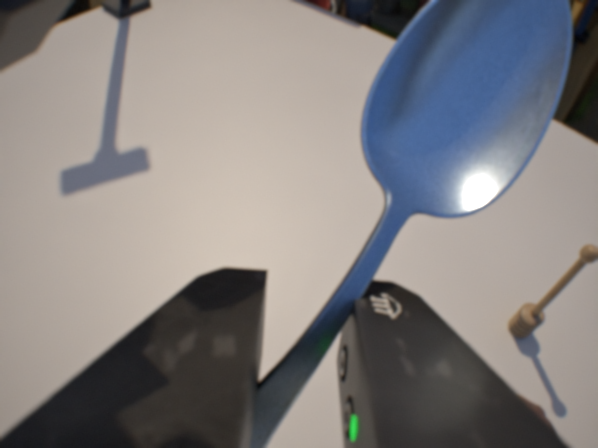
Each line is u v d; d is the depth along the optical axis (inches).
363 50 22.89
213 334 2.93
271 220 15.36
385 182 3.71
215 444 2.11
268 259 14.34
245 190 16.20
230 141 17.86
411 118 4.00
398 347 2.99
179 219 15.22
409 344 3.03
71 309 12.86
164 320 3.02
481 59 3.98
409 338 3.10
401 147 3.94
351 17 81.55
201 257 14.28
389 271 14.23
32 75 20.70
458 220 15.71
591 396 11.69
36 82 20.30
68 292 13.21
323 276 14.02
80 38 23.05
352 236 15.07
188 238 14.73
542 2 3.73
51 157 16.97
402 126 3.96
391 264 14.41
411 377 2.72
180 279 13.72
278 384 3.65
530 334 12.95
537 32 3.81
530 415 2.47
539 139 3.74
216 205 15.69
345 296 3.50
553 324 13.18
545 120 3.74
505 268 14.47
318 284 13.83
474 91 4.03
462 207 3.80
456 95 4.04
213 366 2.64
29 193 15.72
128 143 17.60
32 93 19.72
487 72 3.99
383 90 3.72
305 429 11.06
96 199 15.65
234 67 21.35
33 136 17.75
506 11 3.83
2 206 15.27
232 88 20.20
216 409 2.33
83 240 14.48
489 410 2.49
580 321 13.26
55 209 15.28
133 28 23.76
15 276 13.45
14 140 17.57
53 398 2.24
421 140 4.03
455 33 3.86
